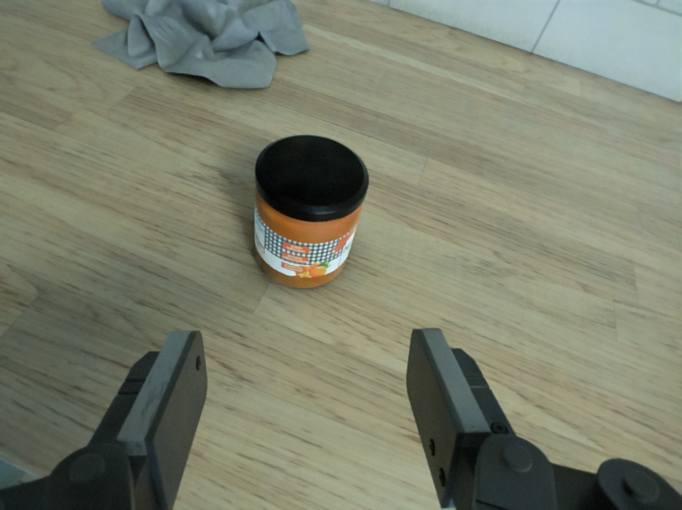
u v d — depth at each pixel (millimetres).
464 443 80
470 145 409
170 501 85
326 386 247
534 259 332
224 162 344
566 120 465
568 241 350
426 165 381
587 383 274
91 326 247
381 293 292
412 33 533
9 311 244
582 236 357
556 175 402
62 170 314
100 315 252
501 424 85
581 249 347
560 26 519
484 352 276
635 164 434
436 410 91
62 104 357
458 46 531
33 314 246
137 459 76
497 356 276
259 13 445
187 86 397
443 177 375
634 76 531
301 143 250
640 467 71
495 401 92
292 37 466
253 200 325
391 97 438
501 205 364
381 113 418
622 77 536
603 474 70
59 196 299
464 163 391
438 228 336
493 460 72
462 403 86
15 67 377
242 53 436
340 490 216
